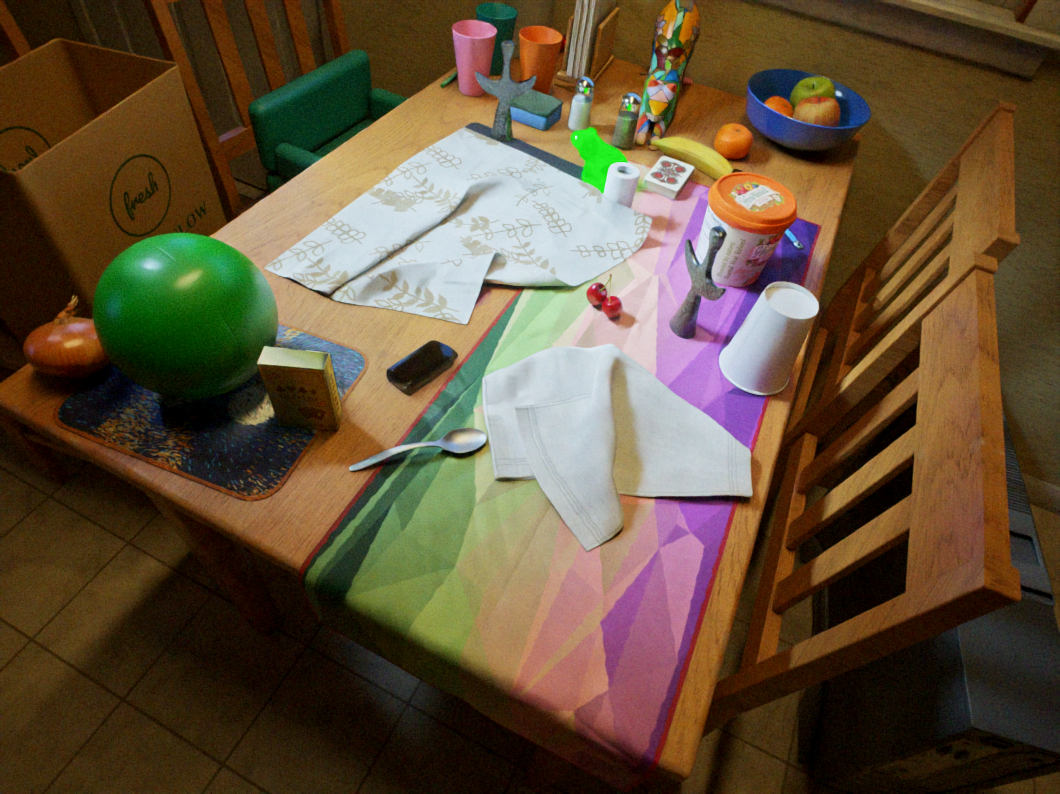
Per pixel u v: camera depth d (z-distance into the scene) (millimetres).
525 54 1079
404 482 612
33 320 966
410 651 547
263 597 1132
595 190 931
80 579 1253
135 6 1810
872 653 525
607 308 773
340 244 827
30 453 1290
